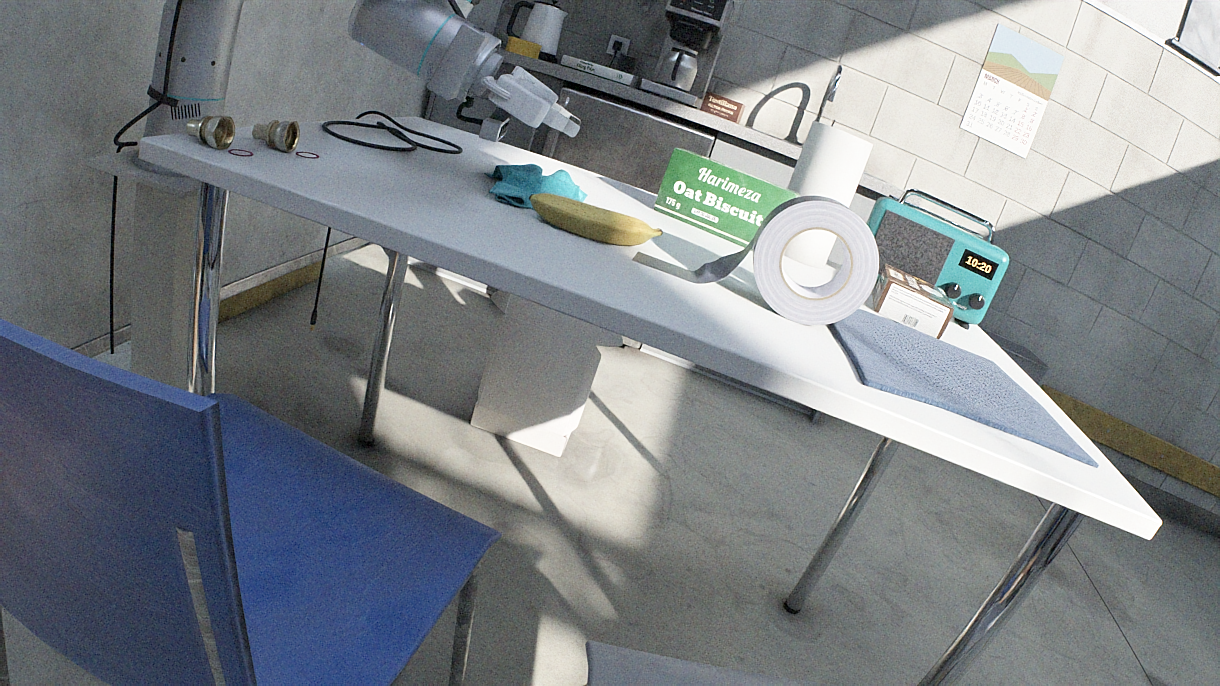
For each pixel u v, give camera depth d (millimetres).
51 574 250
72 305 1121
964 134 2471
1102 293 2535
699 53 2404
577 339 1639
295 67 1554
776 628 1351
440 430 1655
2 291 934
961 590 1674
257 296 1895
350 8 1665
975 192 2539
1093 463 620
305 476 696
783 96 2590
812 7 2438
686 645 1237
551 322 1637
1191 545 2525
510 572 1282
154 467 202
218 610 242
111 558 232
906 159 2564
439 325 2202
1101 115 2292
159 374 1049
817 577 1365
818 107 2574
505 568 1288
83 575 243
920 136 2518
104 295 1205
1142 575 2076
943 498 2182
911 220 1053
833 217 684
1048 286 2589
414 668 1002
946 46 2367
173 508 212
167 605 244
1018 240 2559
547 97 827
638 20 2603
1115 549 2221
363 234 616
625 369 2348
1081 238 2485
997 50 2316
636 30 2619
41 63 847
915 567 1722
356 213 611
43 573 252
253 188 625
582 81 2152
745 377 585
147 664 274
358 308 2125
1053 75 2289
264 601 536
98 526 222
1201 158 2219
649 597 1336
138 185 921
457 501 1429
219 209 714
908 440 572
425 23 775
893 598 1561
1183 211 2318
